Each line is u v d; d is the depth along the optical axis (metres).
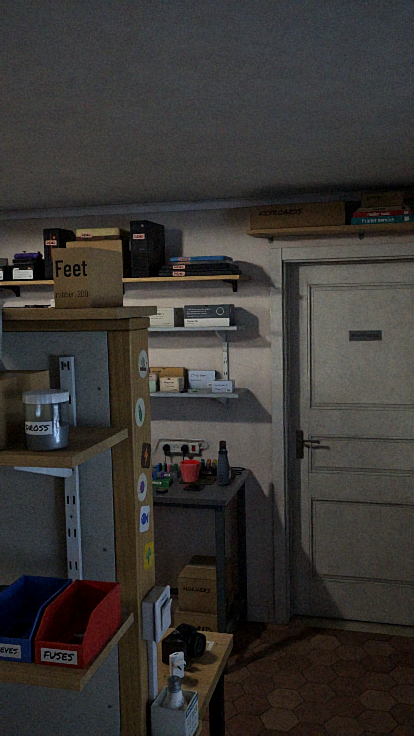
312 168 2.914
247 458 3.859
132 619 1.299
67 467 1.047
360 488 3.826
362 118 2.106
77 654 1.109
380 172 3.055
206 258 3.512
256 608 3.923
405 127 2.236
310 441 3.803
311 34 1.420
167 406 3.944
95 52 1.495
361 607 3.892
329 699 3.178
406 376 3.711
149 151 2.504
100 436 1.196
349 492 3.843
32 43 1.438
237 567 3.939
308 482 3.894
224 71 1.636
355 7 1.294
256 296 3.754
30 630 1.236
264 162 2.757
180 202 3.805
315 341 3.811
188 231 3.811
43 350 1.313
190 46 1.470
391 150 2.590
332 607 3.933
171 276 3.543
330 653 3.575
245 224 3.729
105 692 1.354
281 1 1.259
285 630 3.825
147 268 3.551
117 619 1.247
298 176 3.102
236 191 3.502
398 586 3.831
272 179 3.165
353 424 3.799
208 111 1.983
